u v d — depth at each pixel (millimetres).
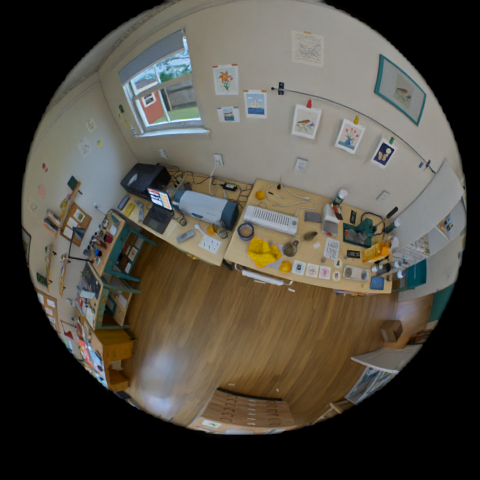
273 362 939
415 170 388
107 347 407
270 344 1092
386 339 578
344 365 654
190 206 1016
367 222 711
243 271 849
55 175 364
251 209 926
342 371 588
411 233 523
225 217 950
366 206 898
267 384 725
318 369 749
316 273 740
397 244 622
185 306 1371
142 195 1174
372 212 909
